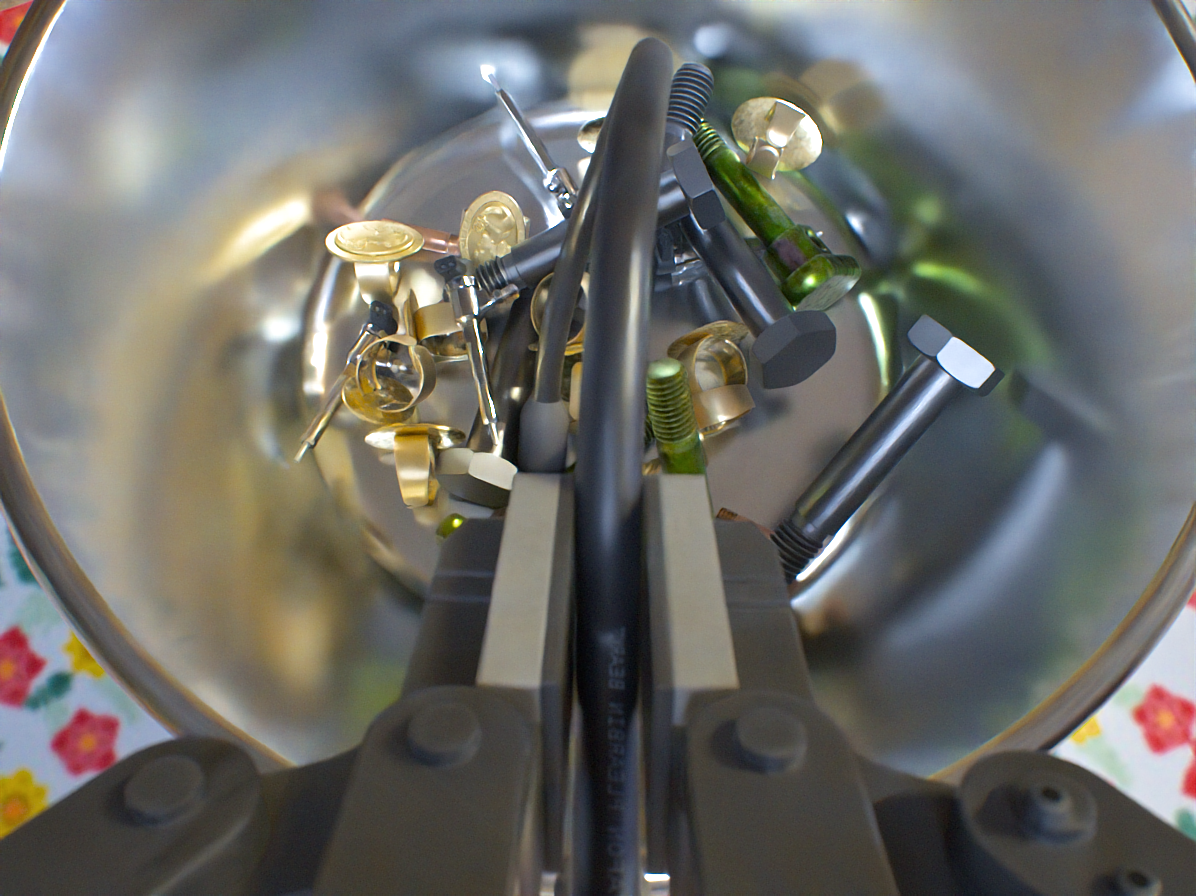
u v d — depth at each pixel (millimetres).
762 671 87
